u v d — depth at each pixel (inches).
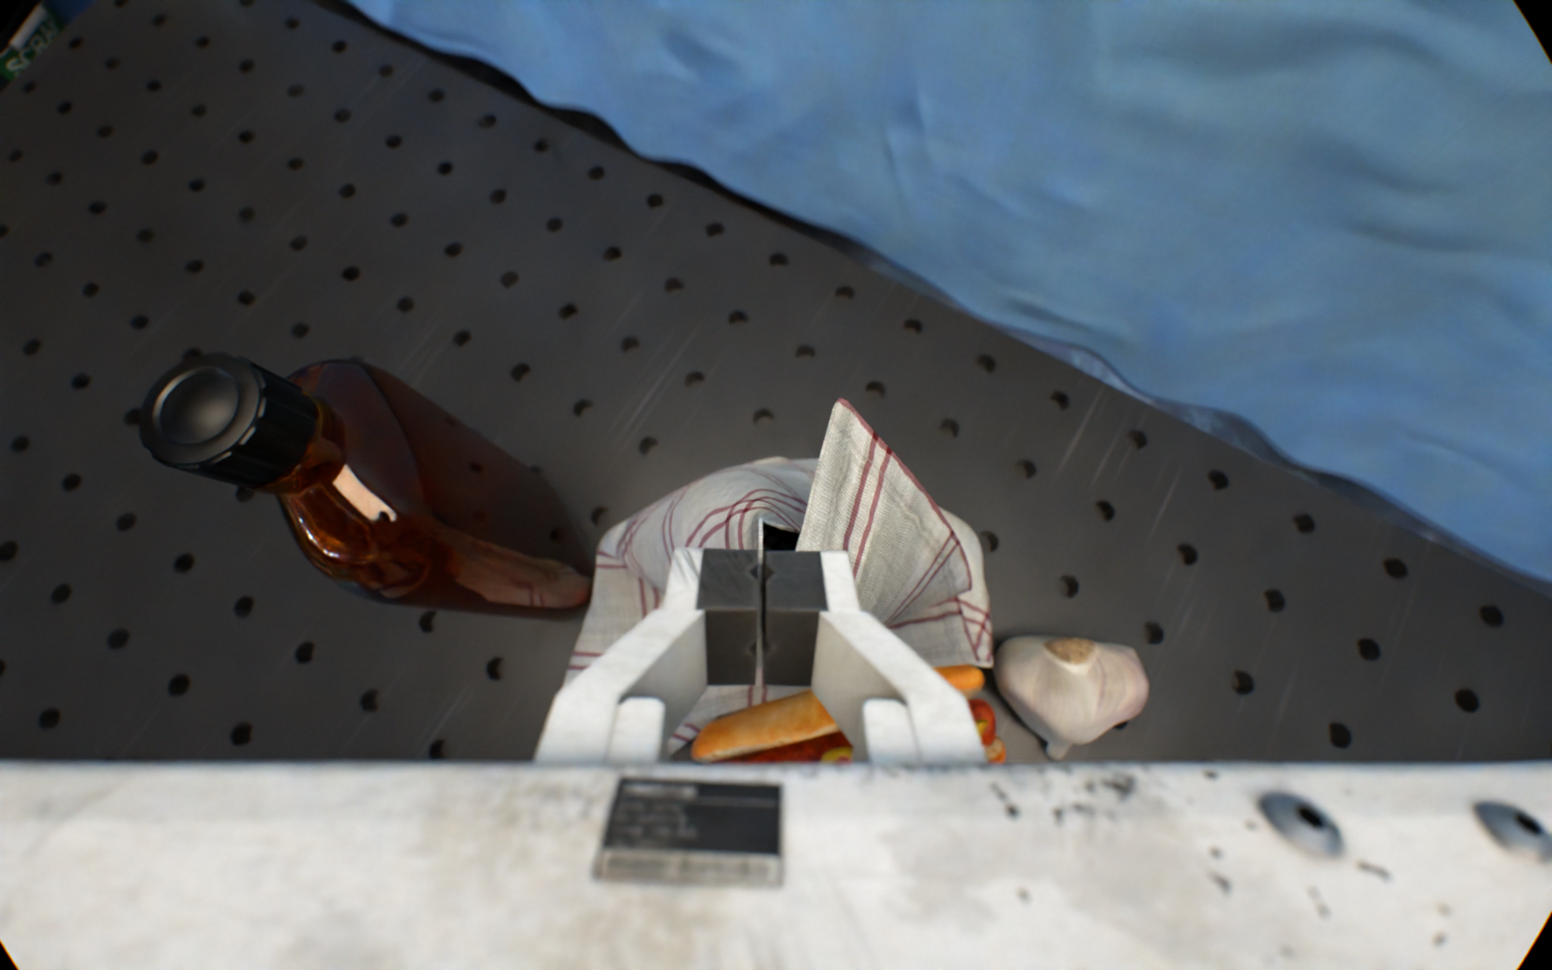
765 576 3.93
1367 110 7.71
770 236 15.82
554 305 15.48
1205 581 13.00
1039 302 13.52
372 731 12.77
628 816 2.08
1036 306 13.68
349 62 18.08
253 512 14.23
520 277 15.76
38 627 13.66
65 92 18.18
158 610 13.66
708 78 13.16
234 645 13.38
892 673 3.08
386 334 15.44
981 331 14.84
